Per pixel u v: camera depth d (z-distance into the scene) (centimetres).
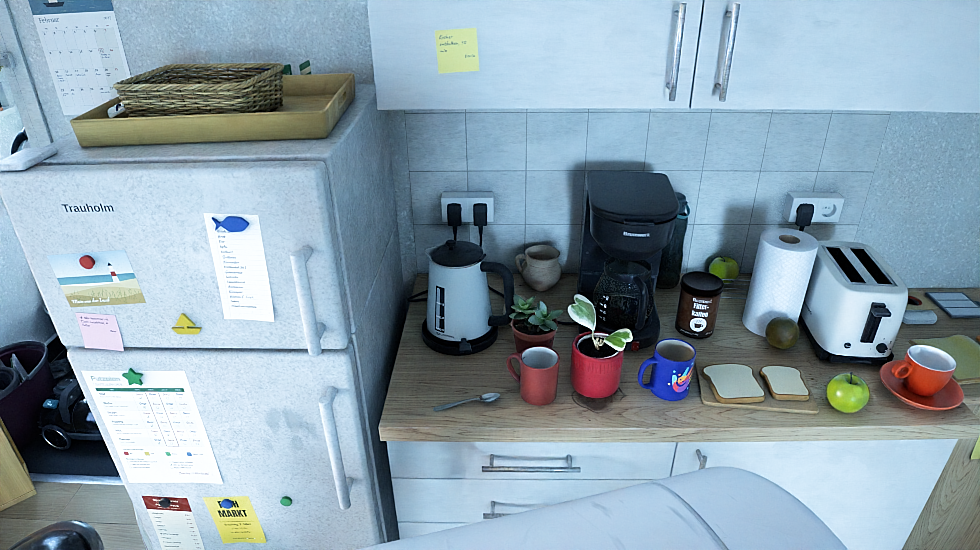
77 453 236.9
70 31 143.0
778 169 155.8
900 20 107.7
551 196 161.0
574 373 126.6
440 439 121.2
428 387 130.4
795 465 128.3
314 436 121.3
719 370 130.3
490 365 136.7
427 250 140.0
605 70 113.8
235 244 100.5
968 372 137.1
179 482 128.6
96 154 102.2
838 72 112.6
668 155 154.8
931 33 108.5
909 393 123.9
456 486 133.4
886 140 151.9
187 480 128.3
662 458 127.9
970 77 112.1
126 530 205.6
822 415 120.6
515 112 150.4
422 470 131.2
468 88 116.1
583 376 124.5
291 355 112.0
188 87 106.7
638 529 15.7
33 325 277.8
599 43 111.5
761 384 128.0
